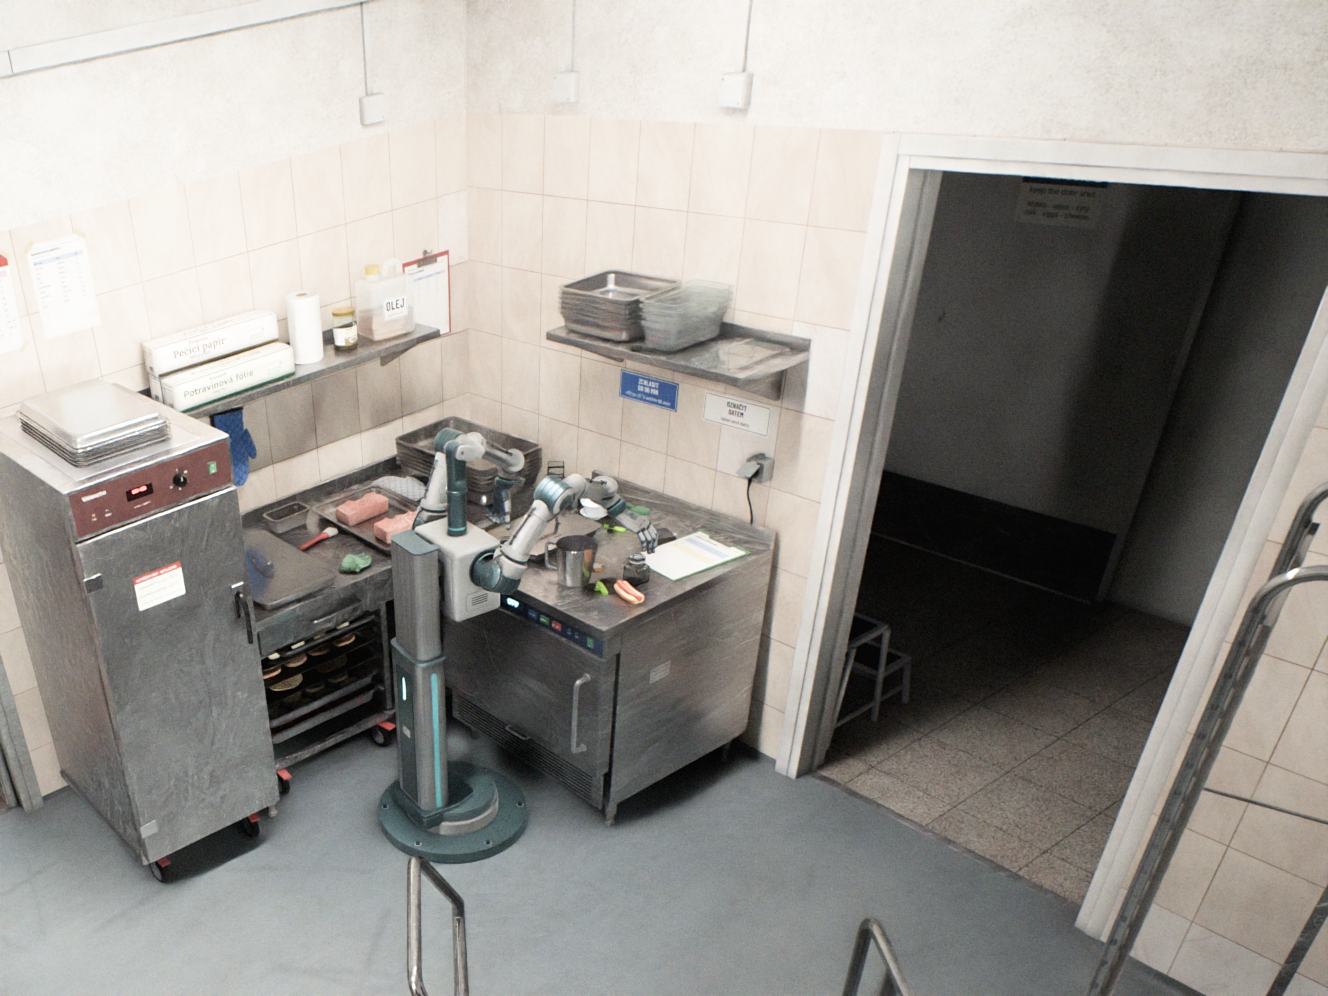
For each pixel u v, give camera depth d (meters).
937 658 4.676
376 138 4.153
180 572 3.531
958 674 4.570
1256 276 4.002
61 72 3.522
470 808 4.101
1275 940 2.964
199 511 3.468
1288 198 3.851
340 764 4.655
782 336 3.528
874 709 4.354
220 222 3.992
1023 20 2.695
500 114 4.153
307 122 3.997
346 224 4.245
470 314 4.703
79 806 4.670
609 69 3.698
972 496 5.045
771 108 3.293
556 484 3.370
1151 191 4.075
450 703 4.897
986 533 5.057
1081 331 4.435
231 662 3.790
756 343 3.590
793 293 3.455
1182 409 4.342
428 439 4.738
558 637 3.798
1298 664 2.685
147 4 3.562
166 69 3.677
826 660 3.934
